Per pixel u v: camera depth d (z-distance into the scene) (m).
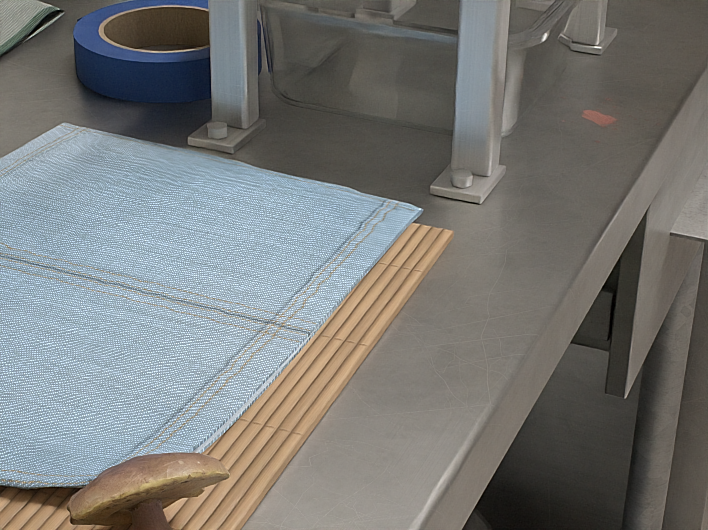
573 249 0.706
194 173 0.755
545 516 1.637
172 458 0.474
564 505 1.619
